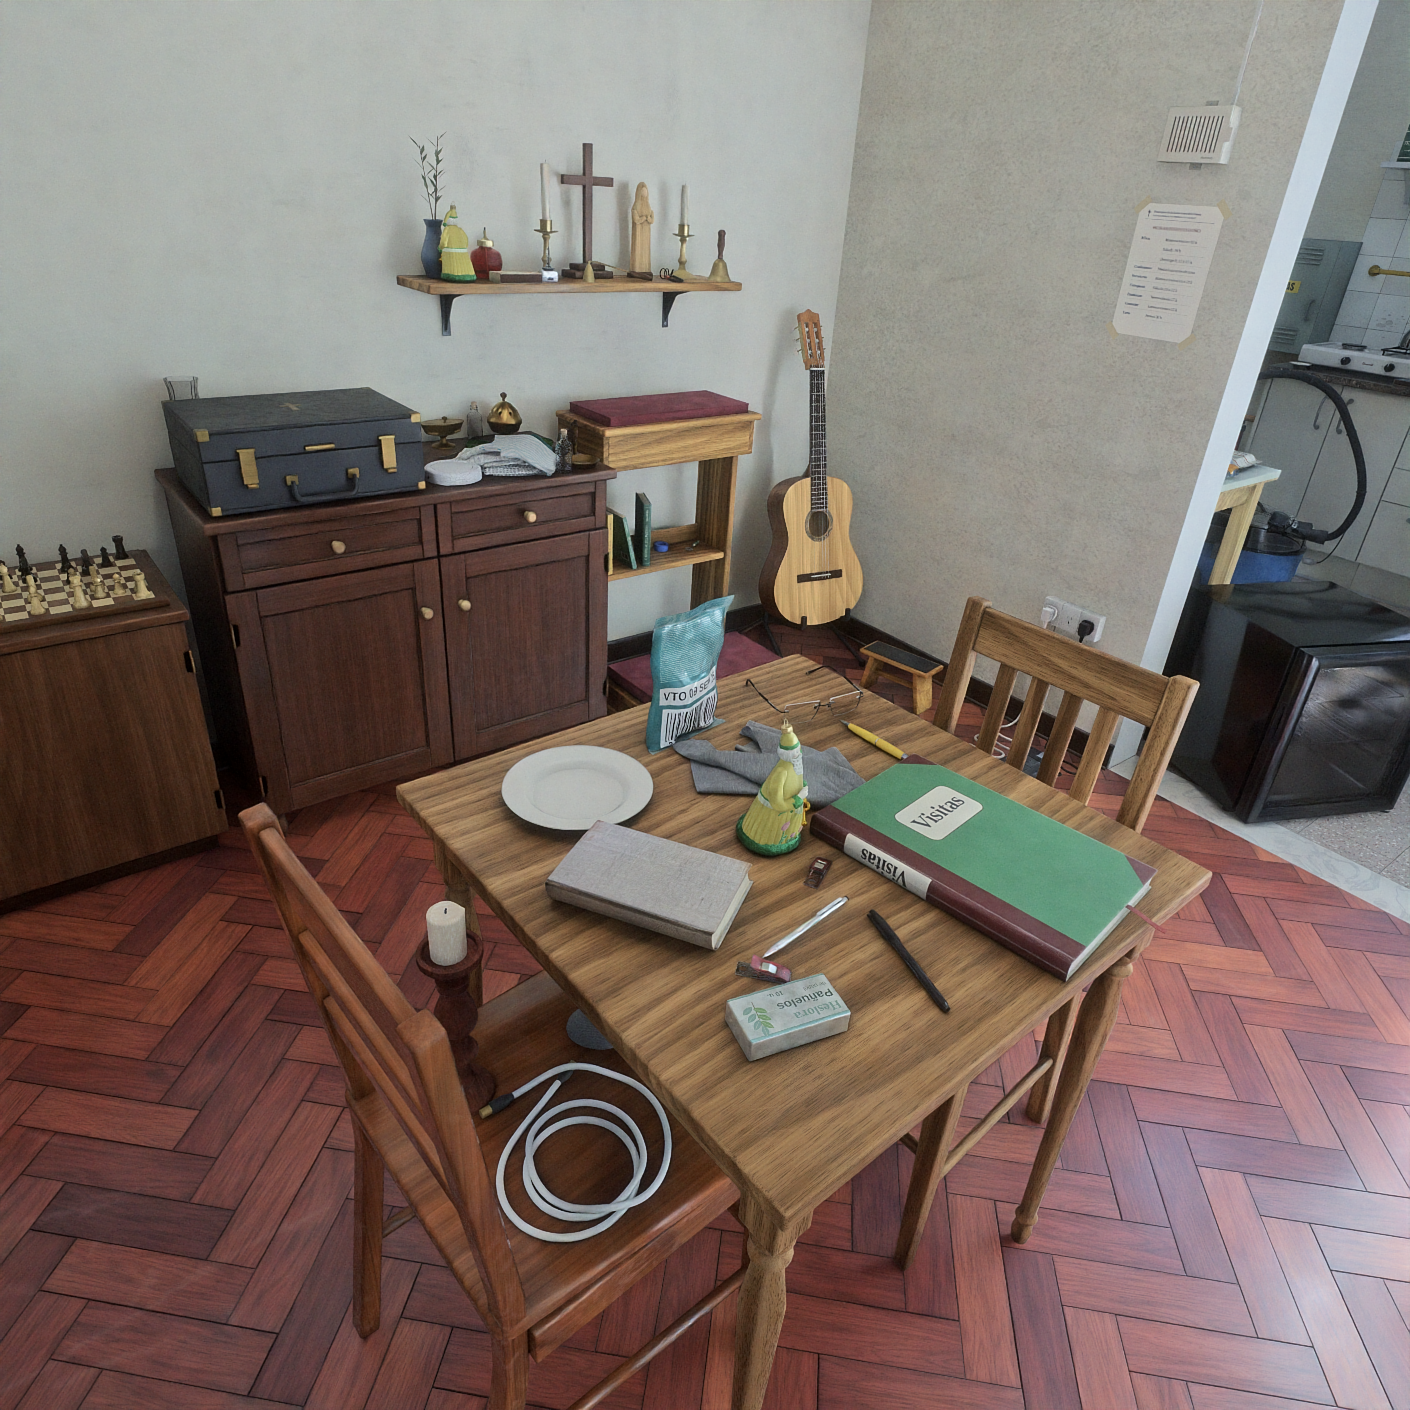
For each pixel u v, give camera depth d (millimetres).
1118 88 2294
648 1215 1023
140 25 1820
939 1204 1543
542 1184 1038
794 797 1087
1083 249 2459
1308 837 2530
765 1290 876
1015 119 2517
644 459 2593
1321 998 2005
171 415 1936
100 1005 1799
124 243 1941
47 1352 1279
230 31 1906
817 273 3062
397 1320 1340
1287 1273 1476
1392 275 4256
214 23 1886
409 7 2077
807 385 3232
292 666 2077
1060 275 2525
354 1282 1290
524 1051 1204
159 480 2106
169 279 2013
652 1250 1026
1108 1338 1375
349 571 2074
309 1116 1617
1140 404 2441
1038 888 1057
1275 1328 1401
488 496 2176
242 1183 1504
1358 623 2490
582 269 2478
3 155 1777
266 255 2103
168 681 1953
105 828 1997
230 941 1965
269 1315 1336
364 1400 1251
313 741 2181
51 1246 1402
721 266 2634
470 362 2484
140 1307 1335
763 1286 875
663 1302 1383
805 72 2737
